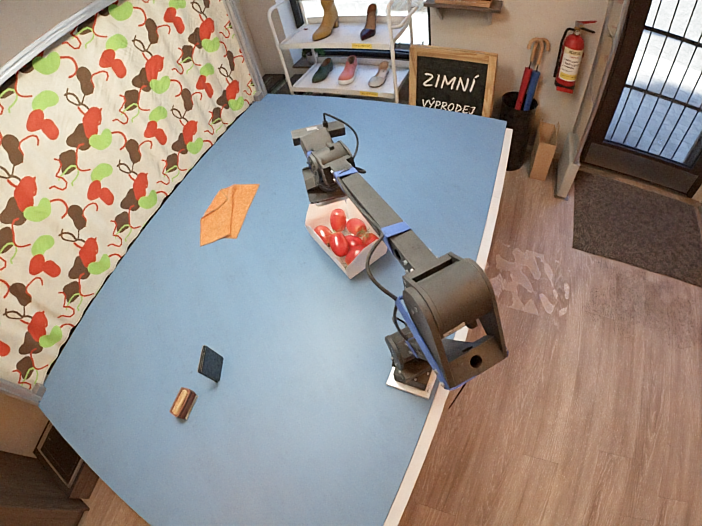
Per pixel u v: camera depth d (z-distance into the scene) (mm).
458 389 1535
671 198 1857
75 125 959
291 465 791
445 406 1504
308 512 720
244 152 1517
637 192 1933
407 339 650
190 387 947
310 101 1666
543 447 1307
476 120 1386
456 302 352
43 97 819
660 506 1002
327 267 1099
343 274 1075
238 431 857
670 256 1639
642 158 1848
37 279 969
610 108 1722
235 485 777
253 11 2188
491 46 1796
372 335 952
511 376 1517
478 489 1272
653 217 1807
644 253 1694
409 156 1318
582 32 1455
